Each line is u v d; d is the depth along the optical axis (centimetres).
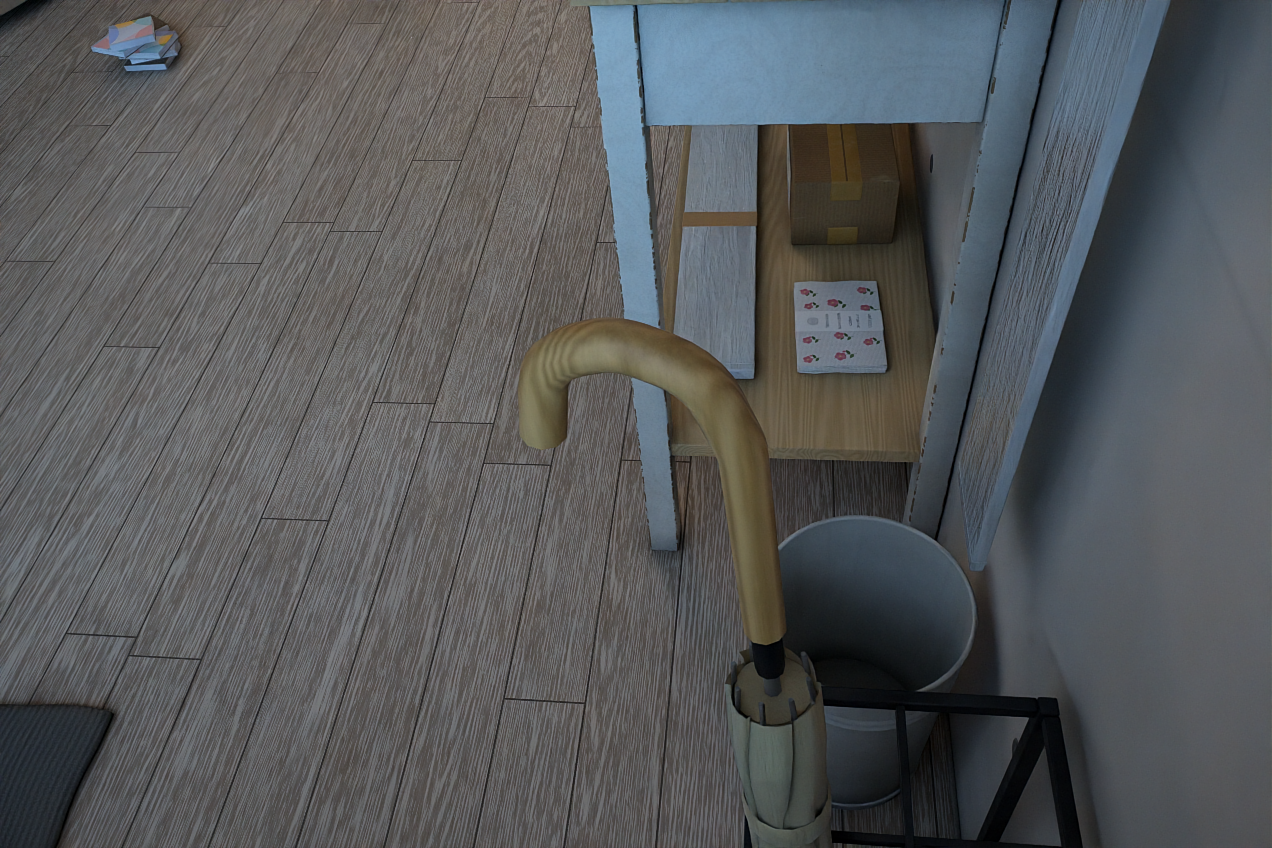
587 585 143.7
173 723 134.3
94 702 137.2
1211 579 53.1
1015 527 95.3
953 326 110.5
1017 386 75.1
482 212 202.8
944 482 129.5
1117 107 56.4
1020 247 75.7
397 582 146.3
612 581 143.8
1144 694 62.0
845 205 148.4
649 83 93.8
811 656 128.2
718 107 94.9
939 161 145.1
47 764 130.7
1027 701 75.0
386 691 135.1
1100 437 71.5
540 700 132.6
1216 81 54.0
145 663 140.6
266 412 170.7
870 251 152.2
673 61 92.0
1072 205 63.4
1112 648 67.9
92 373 180.1
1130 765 64.1
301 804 125.8
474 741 129.6
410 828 122.9
